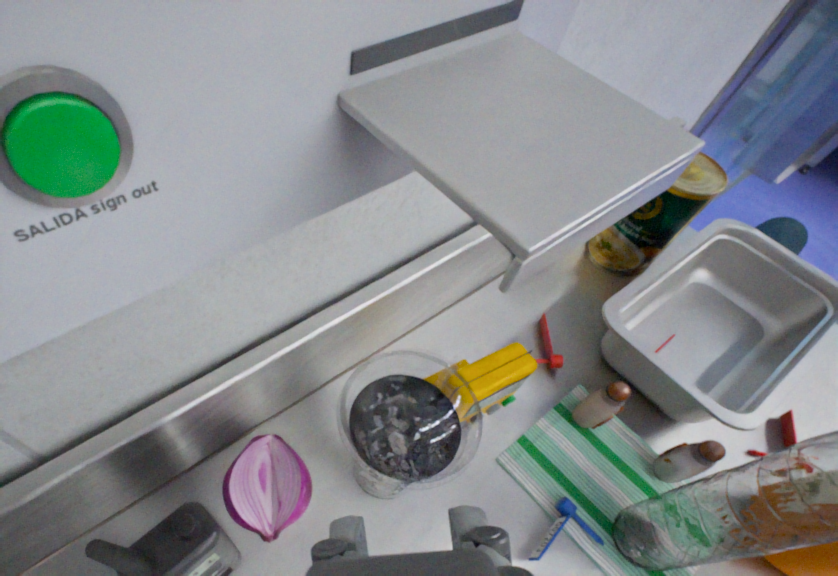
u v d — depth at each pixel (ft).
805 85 6.345
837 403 1.577
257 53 0.354
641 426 1.478
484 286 1.734
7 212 0.327
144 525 1.221
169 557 0.844
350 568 0.241
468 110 0.429
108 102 0.308
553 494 1.335
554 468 1.376
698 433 1.479
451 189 0.373
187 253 0.460
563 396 1.515
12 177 0.304
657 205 1.541
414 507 1.295
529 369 1.274
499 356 1.281
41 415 0.928
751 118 7.638
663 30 1.360
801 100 6.447
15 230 0.340
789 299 1.669
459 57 0.478
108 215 0.377
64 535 1.135
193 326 1.019
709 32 1.576
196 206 0.425
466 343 1.597
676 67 1.622
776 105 7.277
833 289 1.568
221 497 1.272
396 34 0.421
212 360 1.167
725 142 7.686
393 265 1.398
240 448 1.347
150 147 0.357
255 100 0.383
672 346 1.650
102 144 0.318
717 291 1.806
